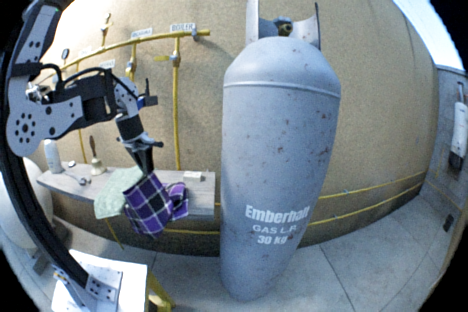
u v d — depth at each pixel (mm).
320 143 261
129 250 783
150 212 330
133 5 383
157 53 482
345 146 660
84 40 393
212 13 443
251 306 527
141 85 518
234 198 353
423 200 922
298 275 693
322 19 450
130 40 402
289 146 259
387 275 403
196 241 800
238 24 466
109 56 455
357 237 875
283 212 305
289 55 225
